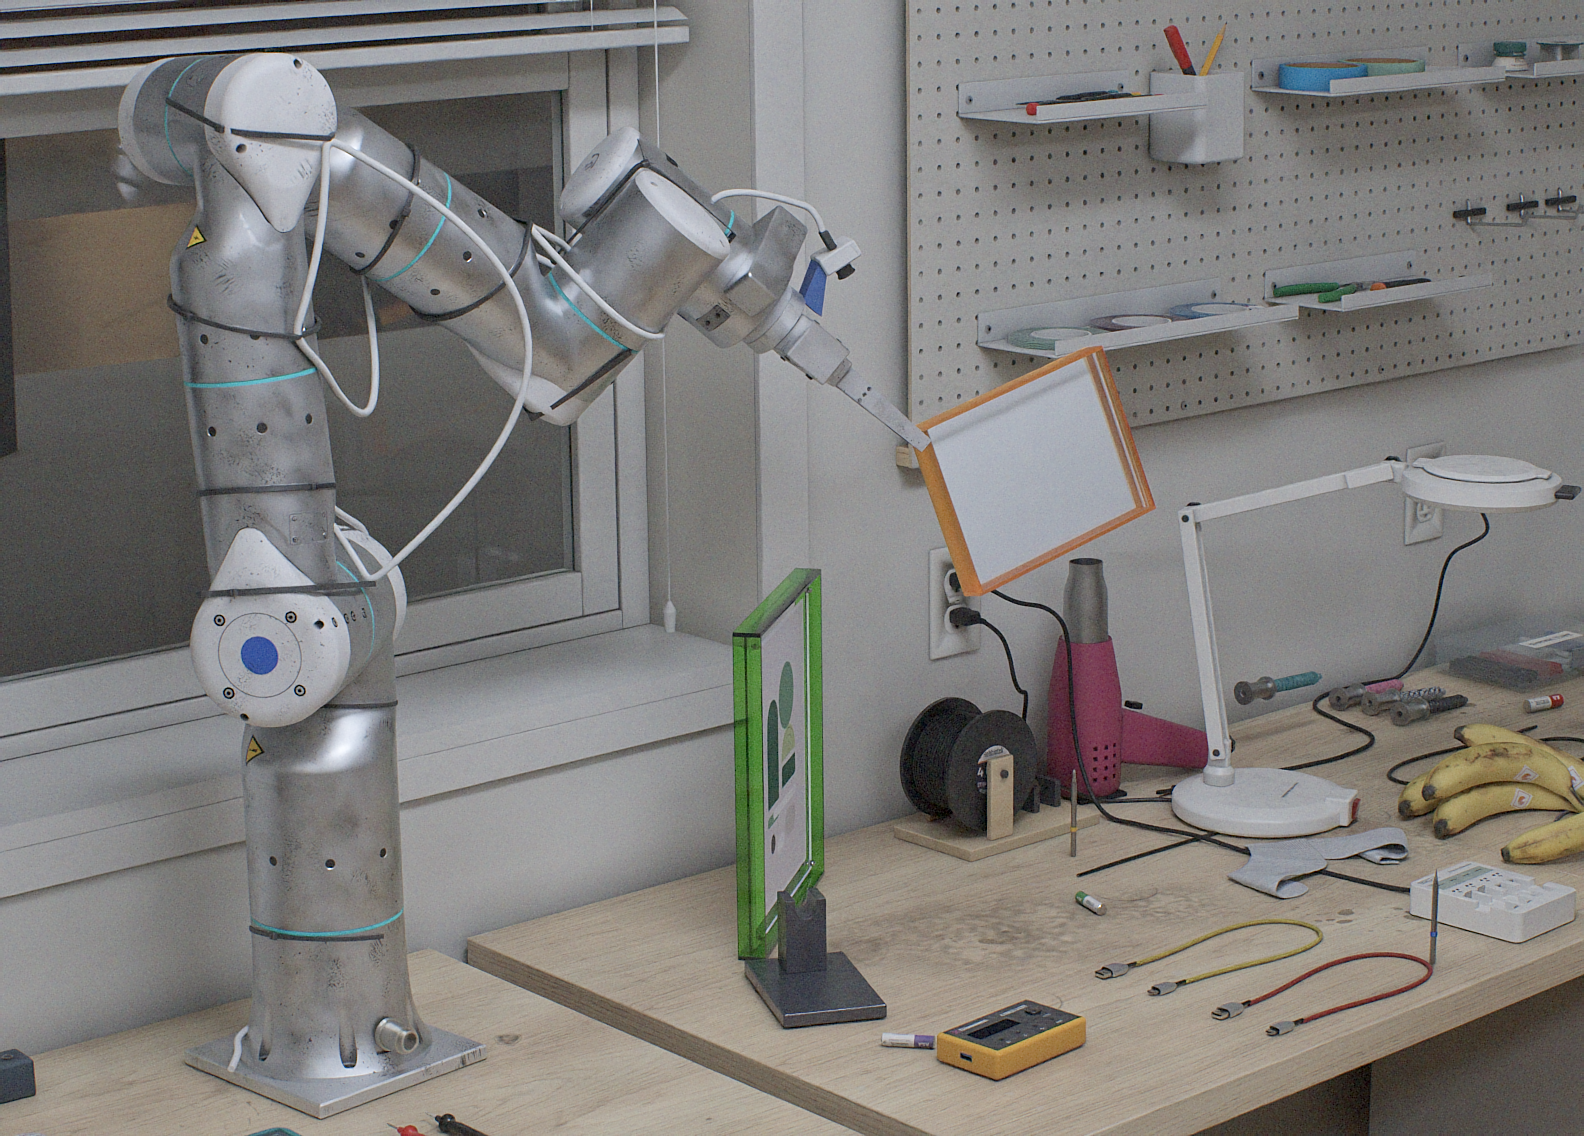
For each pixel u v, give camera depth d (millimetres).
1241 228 3470
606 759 3040
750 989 2812
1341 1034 2682
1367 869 3102
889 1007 2764
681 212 2644
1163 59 3350
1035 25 3221
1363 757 3471
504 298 2613
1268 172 3485
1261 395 3534
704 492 3168
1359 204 3593
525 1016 2754
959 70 3163
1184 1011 2742
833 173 3109
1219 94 3303
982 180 3207
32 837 2641
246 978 2812
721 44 3045
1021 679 3391
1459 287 3557
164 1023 2741
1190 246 3421
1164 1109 2543
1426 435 3776
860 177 3132
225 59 2410
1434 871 3092
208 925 2777
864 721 3251
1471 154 3712
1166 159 3334
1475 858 3128
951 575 3288
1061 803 3289
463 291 2596
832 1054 2660
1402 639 3808
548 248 2638
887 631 3252
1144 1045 2668
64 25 2640
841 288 3139
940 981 2825
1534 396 3905
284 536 2441
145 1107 2559
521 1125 2521
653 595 3256
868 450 3196
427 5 2865
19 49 2628
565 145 3116
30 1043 2678
